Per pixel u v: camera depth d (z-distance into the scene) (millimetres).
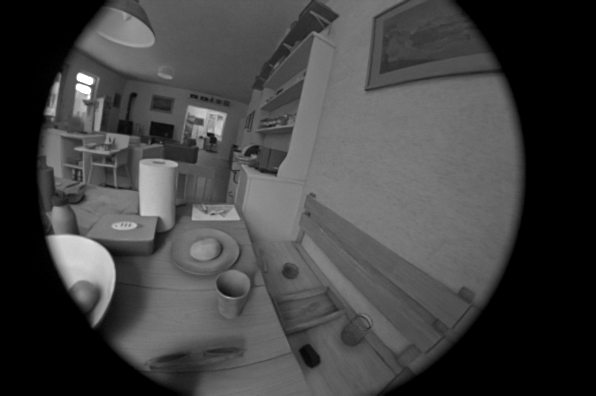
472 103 279
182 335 172
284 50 1675
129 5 314
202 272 321
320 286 683
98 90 3140
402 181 509
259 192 1027
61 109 1897
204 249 366
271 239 1158
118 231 274
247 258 436
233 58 2867
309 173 1122
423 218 412
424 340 236
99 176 1381
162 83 5070
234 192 1527
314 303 563
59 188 334
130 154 1664
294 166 1084
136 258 288
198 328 197
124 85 4513
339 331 437
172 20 1599
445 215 347
